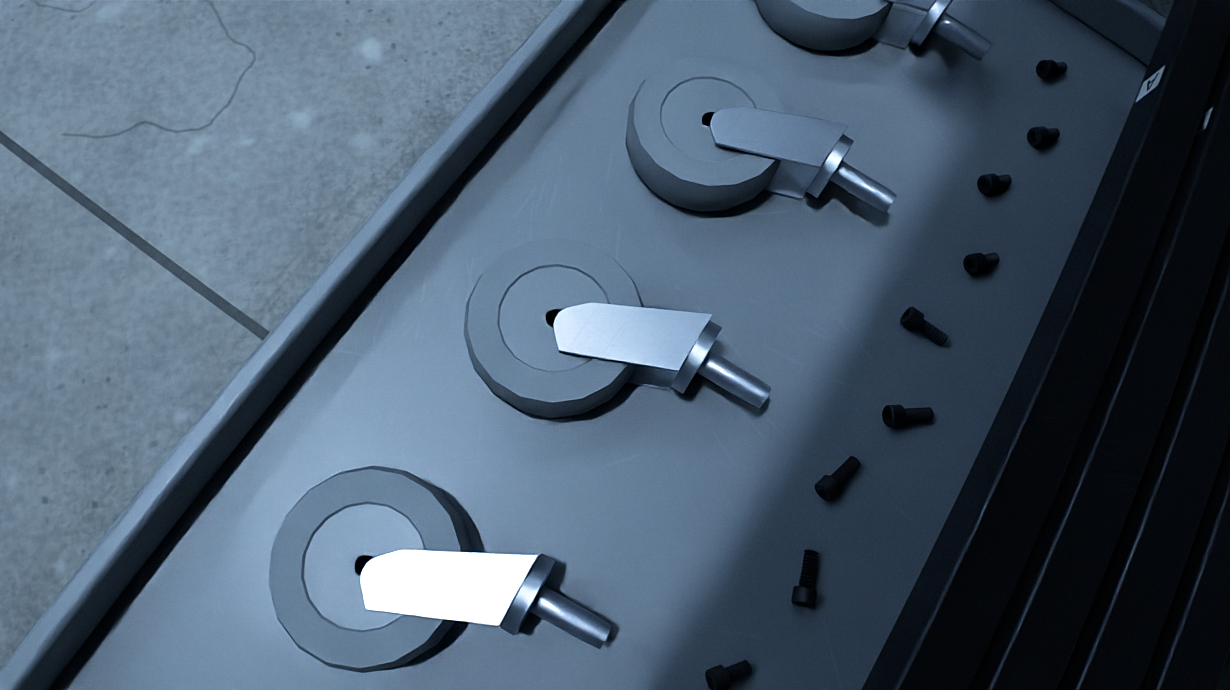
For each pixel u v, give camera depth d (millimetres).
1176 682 262
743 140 332
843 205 363
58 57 421
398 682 281
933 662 255
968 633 259
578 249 313
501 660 287
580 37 373
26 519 349
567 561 301
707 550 309
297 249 404
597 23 377
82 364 373
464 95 443
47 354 372
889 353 343
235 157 415
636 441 318
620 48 374
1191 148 349
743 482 318
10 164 399
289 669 277
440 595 264
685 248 346
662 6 384
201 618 278
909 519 322
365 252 301
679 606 301
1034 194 378
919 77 391
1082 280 308
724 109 336
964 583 264
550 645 291
